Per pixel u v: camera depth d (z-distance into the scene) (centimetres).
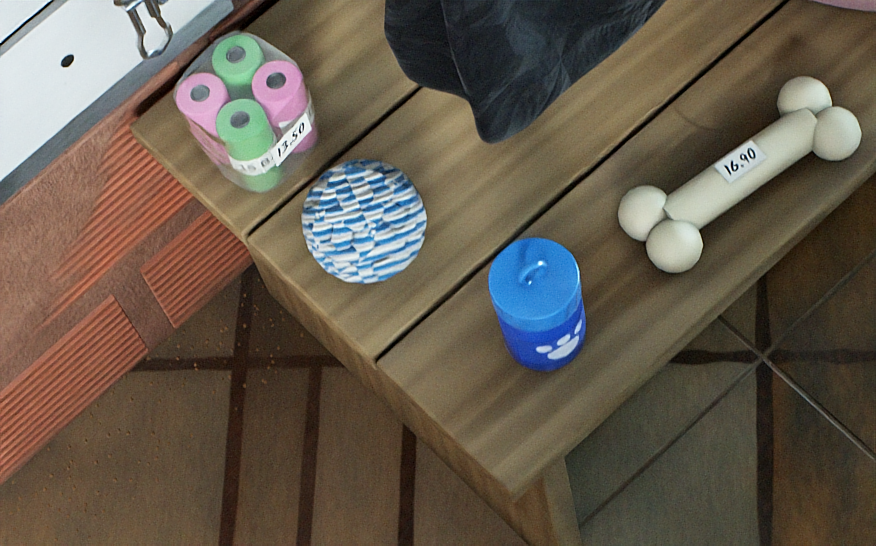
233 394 138.7
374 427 136.4
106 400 140.0
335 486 135.5
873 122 109.6
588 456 133.6
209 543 135.4
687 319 107.3
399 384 108.5
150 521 136.5
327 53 115.9
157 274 133.2
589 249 109.5
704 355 134.8
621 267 108.8
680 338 107.2
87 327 131.7
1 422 132.5
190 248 133.8
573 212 110.3
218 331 140.5
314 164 113.6
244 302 140.9
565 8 97.1
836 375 133.0
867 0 110.5
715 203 106.9
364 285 110.7
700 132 110.9
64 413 137.5
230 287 141.4
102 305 131.2
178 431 138.4
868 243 135.7
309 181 113.8
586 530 132.0
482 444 106.7
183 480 137.2
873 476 130.4
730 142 110.4
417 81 102.5
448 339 108.9
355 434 136.5
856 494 130.2
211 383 139.2
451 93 103.3
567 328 103.1
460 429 107.1
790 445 131.9
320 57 115.9
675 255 106.0
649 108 111.8
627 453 133.3
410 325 109.7
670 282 108.2
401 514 134.1
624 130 111.6
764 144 107.1
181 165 114.8
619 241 109.4
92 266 126.9
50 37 100.7
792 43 111.9
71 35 101.8
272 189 113.4
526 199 111.0
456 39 92.9
